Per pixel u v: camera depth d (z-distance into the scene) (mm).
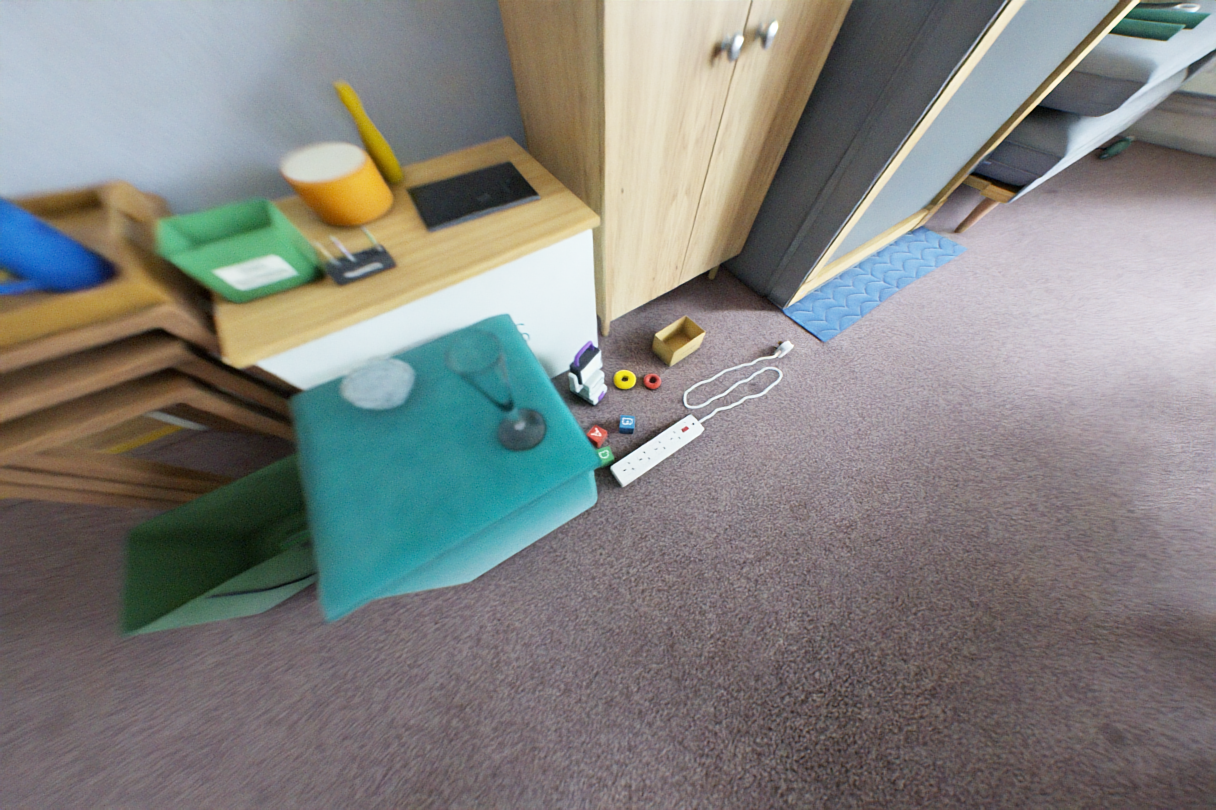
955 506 793
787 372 987
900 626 678
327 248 548
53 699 650
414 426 457
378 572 372
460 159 687
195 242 474
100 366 456
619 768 582
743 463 848
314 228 573
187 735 617
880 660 652
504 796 568
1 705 650
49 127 502
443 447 443
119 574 745
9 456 459
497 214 594
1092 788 579
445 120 710
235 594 580
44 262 407
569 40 487
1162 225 1267
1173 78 1130
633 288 877
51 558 765
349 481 421
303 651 669
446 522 395
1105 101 942
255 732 615
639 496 809
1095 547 751
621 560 739
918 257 1223
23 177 521
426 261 532
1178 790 582
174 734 619
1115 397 931
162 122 539
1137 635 677
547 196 621
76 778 600
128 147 541
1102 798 574
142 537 607
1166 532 766
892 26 617
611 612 691
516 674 644
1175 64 923
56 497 553
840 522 776
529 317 707
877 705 621
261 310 479
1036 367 982
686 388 964
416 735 606
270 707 631
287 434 664
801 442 876
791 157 846
